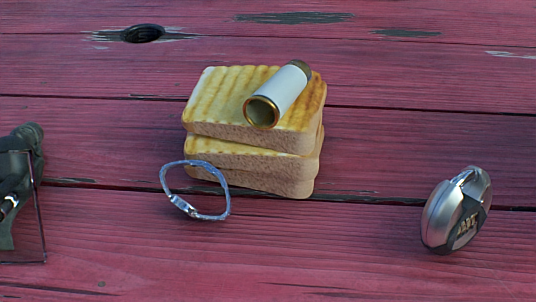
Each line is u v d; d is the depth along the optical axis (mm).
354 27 869
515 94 739
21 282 546
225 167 610
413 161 653
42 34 891
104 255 569
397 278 539
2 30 905
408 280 537
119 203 620
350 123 705
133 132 705
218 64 808
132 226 596
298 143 588
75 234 590
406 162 652
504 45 826
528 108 717
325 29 867
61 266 560
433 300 519
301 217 598
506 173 634
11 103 759
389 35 850
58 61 830
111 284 543
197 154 602
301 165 595
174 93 762
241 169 608
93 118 728
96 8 943
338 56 813
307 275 545
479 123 698
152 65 812
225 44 845
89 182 645
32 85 788
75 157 676
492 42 830
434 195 520
